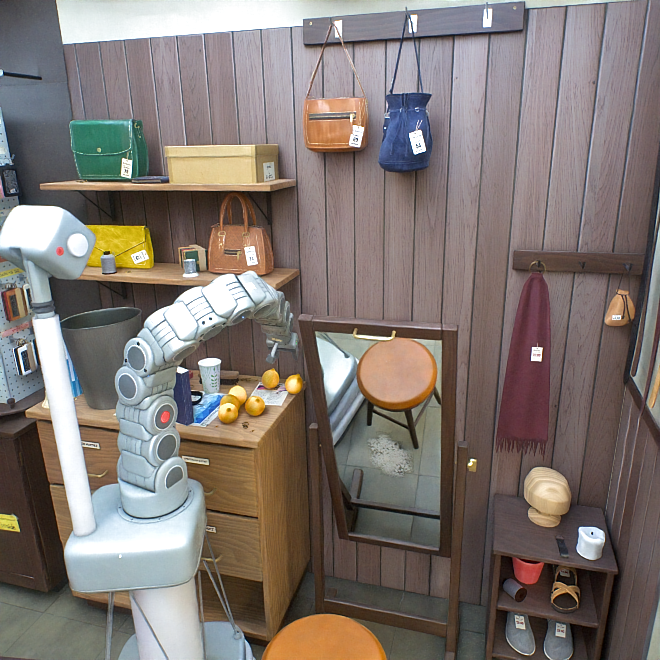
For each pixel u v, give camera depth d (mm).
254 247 1807
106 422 1801
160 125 1928
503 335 1828
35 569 2181
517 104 1611
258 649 2011
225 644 1730
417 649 1999
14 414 2126
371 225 1834
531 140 1630
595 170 1608
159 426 1373
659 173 1386
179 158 1723
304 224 1896
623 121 1552
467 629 2076
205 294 1300
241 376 2127
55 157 2074
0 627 2124
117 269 1992
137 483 1417
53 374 1225
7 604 2230
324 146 1695
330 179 1825
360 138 1658
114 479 1885
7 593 2285
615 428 1822
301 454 2116
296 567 2155
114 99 1945
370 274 1887
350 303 1939
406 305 1886
